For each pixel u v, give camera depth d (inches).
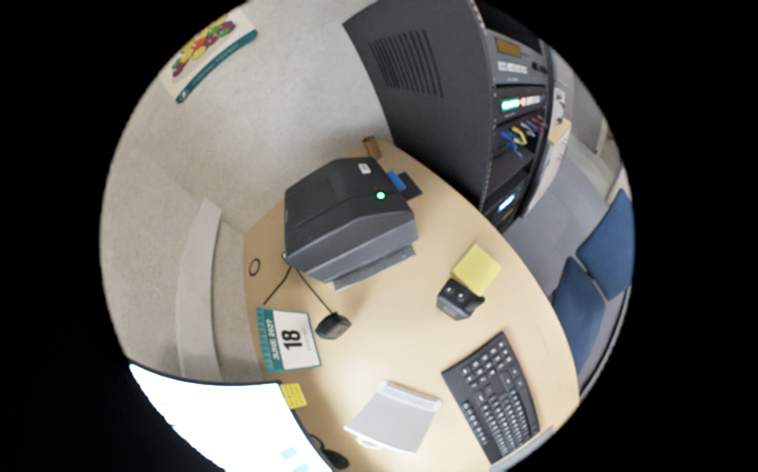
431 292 12.33
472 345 9.35
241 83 9.87
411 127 18.33
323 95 16.39
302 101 15.89
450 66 6.67
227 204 20.49
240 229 24.73
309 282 16.42
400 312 12.45
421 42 6.10
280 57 9.66
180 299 8.08
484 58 3.96
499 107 8.15
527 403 4.05
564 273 14.32
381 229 11.54
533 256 31.49
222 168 16.50
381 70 13.00
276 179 22.43
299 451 3.98
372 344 11.94
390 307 12.89
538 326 7.44
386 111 20.33
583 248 11.11
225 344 11.59
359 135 23.17
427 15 3.01
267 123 15.91
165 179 10.15
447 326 10.74
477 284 10.90
